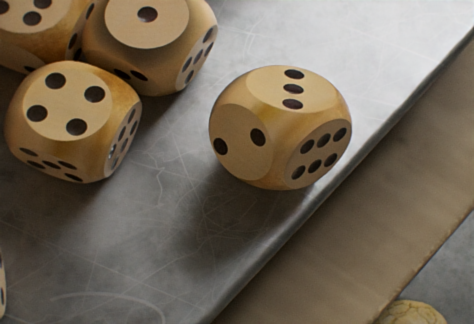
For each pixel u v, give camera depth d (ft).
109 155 1.435
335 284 1.629
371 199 1.673
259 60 1.574
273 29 1.591
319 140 1.402
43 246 1.483
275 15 1.598
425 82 1.568
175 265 1.476
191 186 1.512
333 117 1.391
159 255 1.480
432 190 1.678
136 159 1.524
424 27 1.594
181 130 1.539
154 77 1.459
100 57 1.478
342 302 1.620
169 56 1.444
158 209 1.501
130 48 1.436
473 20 1.598
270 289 1.626
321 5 1.604
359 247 1.648
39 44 1.452
